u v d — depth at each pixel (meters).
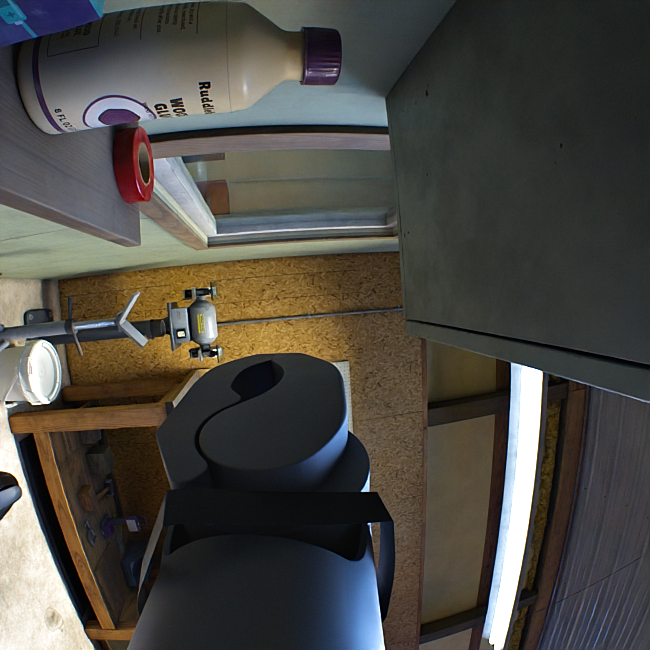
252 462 0.099
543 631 3.301
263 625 0.060
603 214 0.147
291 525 0.092
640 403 2.499
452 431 2.927
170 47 0.141
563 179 0.168
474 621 3.114
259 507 0.086
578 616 2.944
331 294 2.471
